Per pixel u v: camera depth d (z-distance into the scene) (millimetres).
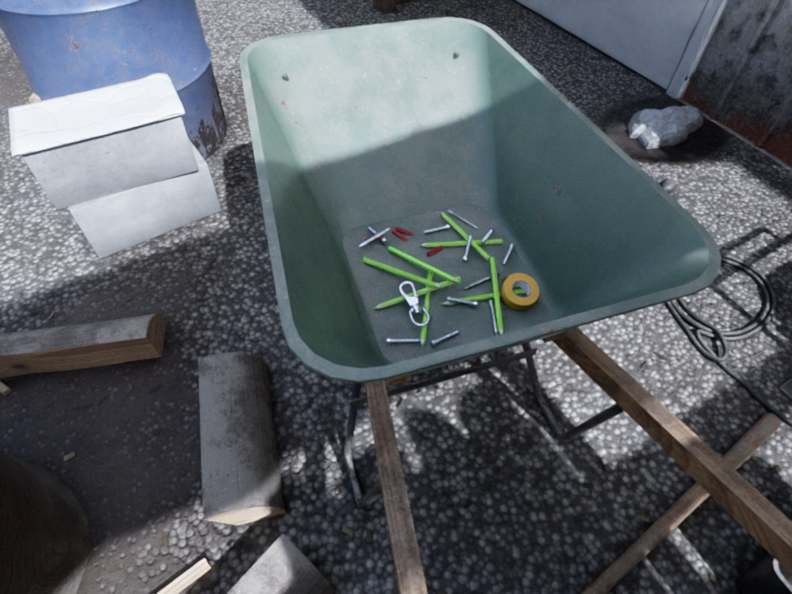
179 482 1114
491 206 1108
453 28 1171
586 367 909
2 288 1441
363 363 735
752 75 1948
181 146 1422
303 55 1093
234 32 2501
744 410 1272
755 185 1860
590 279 892
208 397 1143
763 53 1884
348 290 925
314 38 1104
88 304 1415
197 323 1387
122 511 1071
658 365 1349
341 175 1071
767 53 1872
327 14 2664
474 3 2819
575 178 932
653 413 795
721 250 1636
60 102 1348
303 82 1085
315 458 1161
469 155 1133
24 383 1252
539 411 1254
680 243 763
